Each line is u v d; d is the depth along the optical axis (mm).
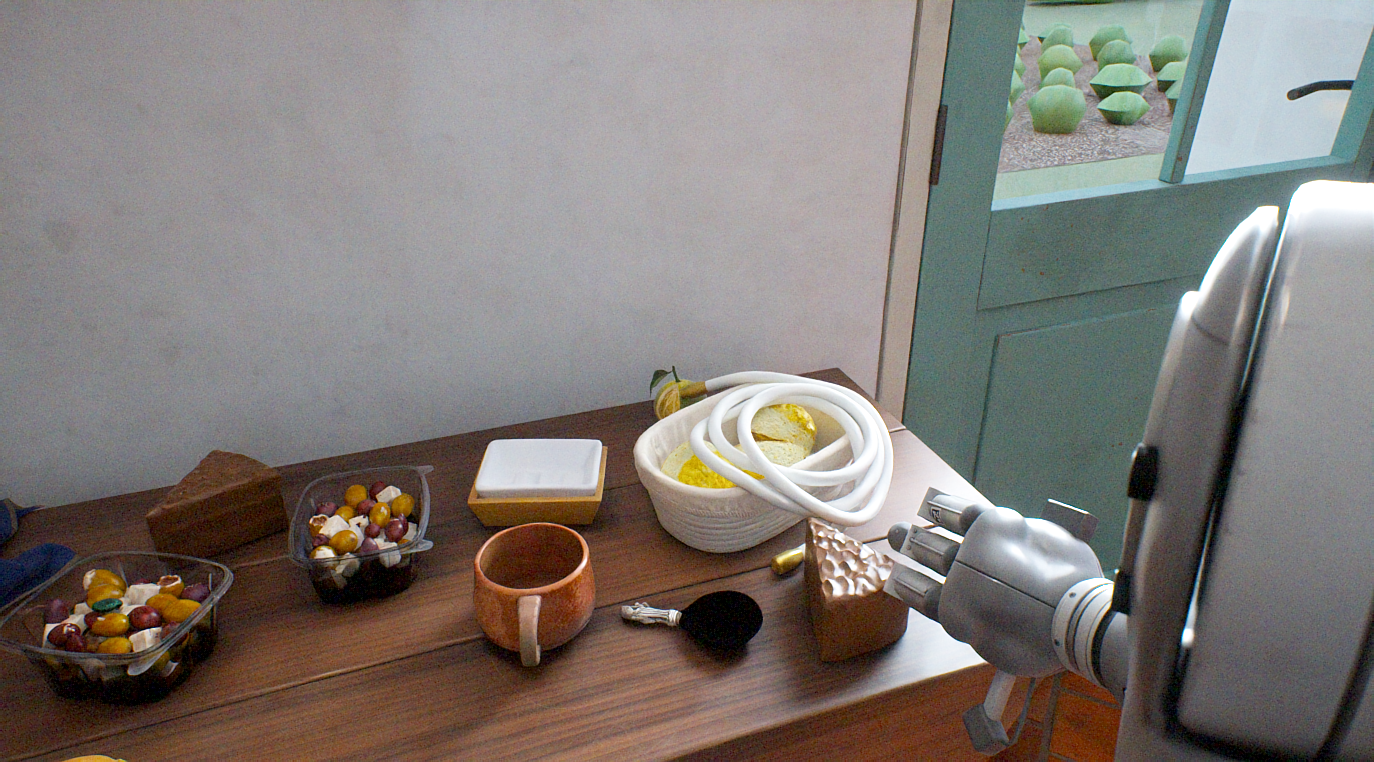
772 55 1085
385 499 862
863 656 751
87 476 1026
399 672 740
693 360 1224
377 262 1031
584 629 779
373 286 1040
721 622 782
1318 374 138
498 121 1011
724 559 858
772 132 1125
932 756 856
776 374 975
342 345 1057
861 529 898
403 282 1050
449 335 1094
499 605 721
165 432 1033
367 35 935
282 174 962
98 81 880
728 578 834
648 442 894
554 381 1167
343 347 1058
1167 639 159
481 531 898
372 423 1108
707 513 825
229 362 1024
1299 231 153
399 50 950
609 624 784
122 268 951
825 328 1275
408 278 1050
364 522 832
